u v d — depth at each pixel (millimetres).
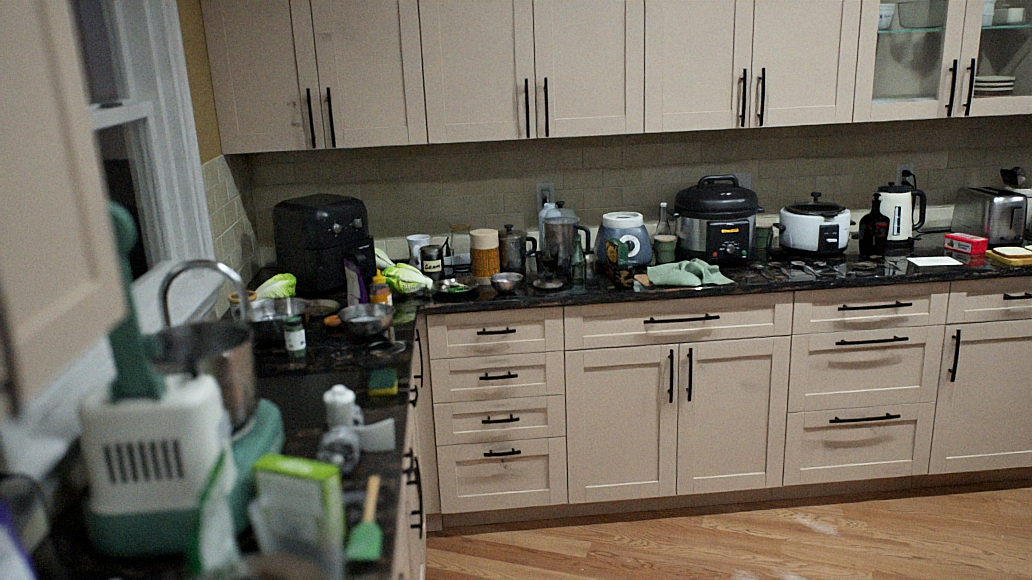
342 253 2832
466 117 2833
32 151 887
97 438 1320
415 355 2782
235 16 2677
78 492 1607
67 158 967
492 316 2745
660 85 2851
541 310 2754
